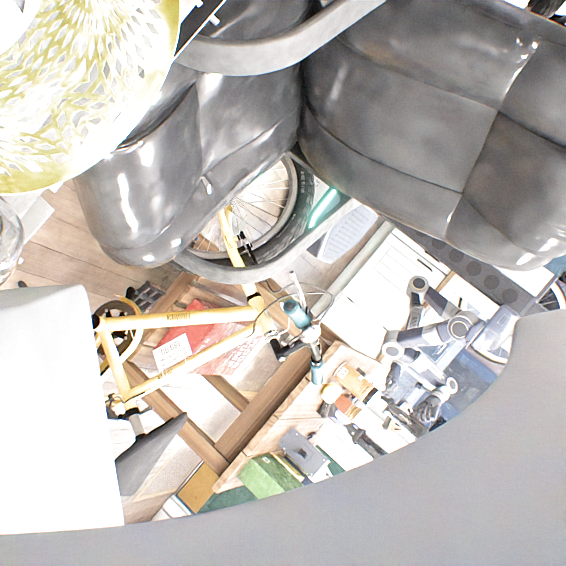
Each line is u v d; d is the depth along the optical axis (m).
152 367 3.100
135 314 2.023
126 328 1.950
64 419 0.100
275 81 1.306
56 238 1.977
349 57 1.186
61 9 0.288
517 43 1.000
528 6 1.729
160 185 1.141
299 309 1.524
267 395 2.242
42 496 0.094
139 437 1.825
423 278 3.181
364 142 1.320
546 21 1.012
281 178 2.842
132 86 0.275
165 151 1.094
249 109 1.297
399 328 4.195
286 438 2.406
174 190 1.193
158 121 1.049
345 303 4.325
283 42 0.902
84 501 0.107
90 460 0.111
